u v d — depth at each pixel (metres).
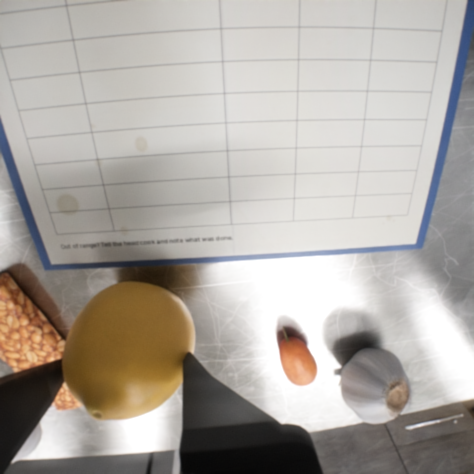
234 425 0.061
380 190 0.147
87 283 0.170
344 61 0.120
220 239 0.155
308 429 0.256
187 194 0.143
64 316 0.181
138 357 0.112
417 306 0.192
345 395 0.185
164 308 0.135
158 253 0.157
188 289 0.175
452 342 0.213
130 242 0.154
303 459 0.057
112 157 0.133
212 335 0.193
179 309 0.142
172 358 0.122
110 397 0.104
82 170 0.135
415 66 0.121
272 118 0.129
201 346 0.198
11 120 0.123
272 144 0.135
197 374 0.099
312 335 0.198
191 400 0.076
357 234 0.158
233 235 0.155
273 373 0.215
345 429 1.379
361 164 0.141
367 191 0.147
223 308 0.183
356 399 0.177
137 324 0.121
